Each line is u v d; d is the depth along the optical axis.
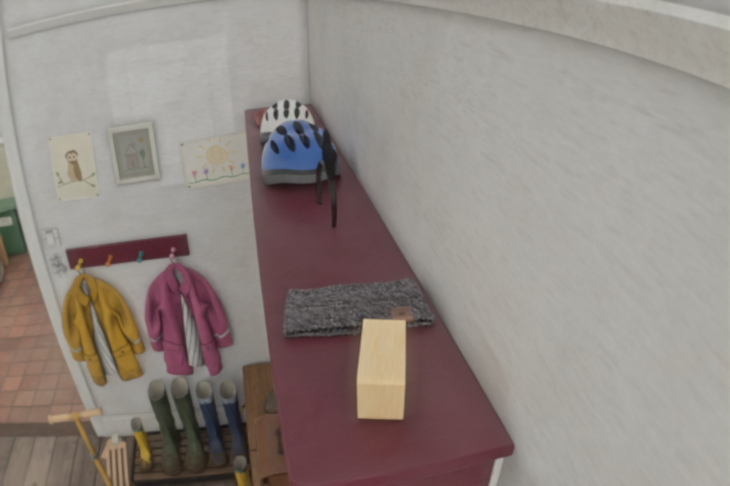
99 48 1.846
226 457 2.568
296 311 0.824
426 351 0.770
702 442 0.295
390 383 0.616
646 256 0.355
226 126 2.130
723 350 0.278
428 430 0.634
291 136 1.289
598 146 0.398
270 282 0.938
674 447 0.325
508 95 0.537
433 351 0.769
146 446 2.529
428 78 0.768
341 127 1.516
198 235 2.322
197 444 2.572
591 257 0.428
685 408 0.315
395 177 1.017
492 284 0.640
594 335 0.432
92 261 2.234
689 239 0.306
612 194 0.389
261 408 2.372
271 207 1.219
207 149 2.155
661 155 0.324
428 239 0.866
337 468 0.583
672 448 0.327
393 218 1.067
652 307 0.352
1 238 4.328
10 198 4.609
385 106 1.025
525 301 0.558
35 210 2.073
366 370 0.629
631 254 0.373
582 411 0.456
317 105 1.953
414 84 0.836
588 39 0.367
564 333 0.483
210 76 2.019
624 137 0.362
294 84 2.114
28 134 1.917
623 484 0.388
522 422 0.584
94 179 2.086
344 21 1.308
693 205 0.299
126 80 1.937
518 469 0.599
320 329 0.807
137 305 2.408
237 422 2.613
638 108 0.340
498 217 0.603
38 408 2.847
